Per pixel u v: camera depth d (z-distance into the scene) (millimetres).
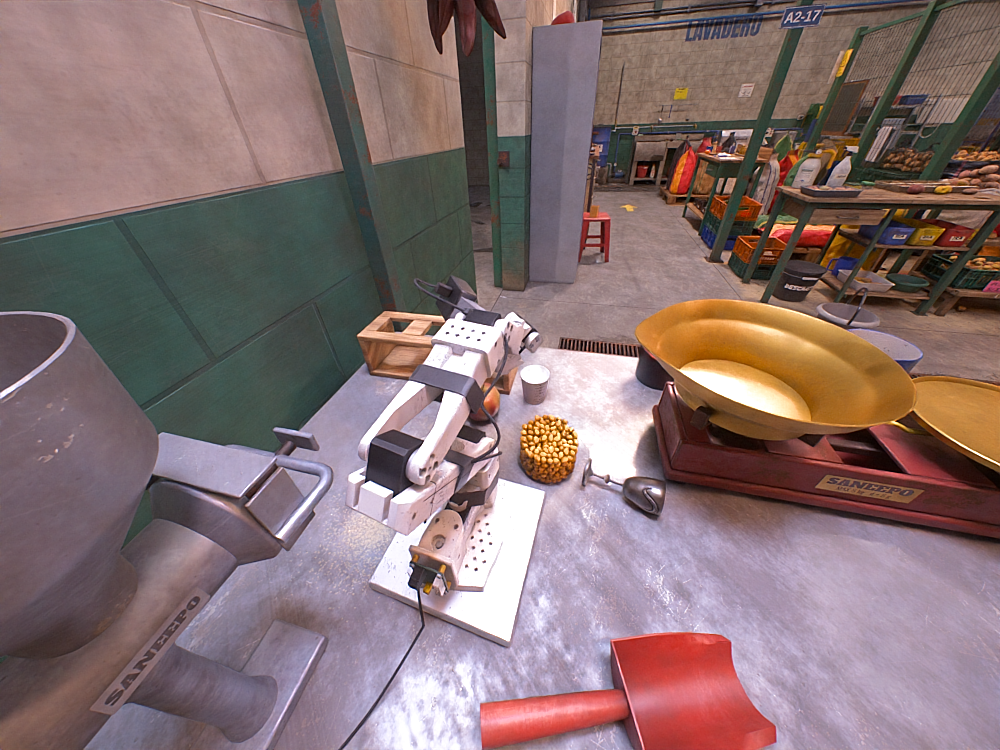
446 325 278
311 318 619
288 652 295
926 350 2047
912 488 346
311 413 646
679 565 354
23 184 286
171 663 192
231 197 456
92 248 332
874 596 325
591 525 393
